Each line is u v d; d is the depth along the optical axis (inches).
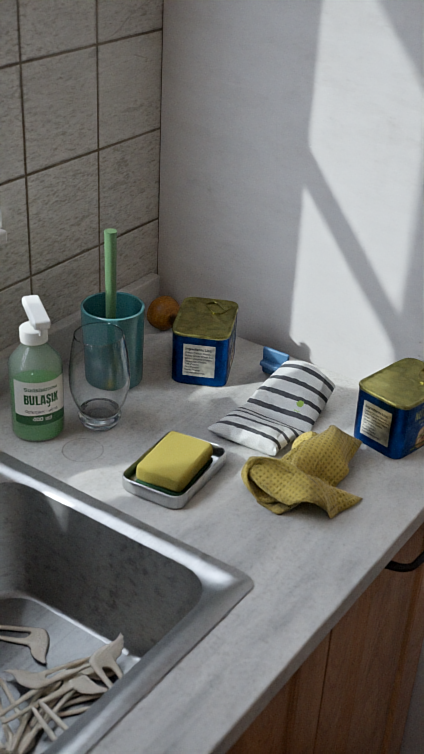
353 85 54.03
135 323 56.37
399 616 58.86
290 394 56.75
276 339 64.03
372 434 53.93
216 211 62.72
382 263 57.36
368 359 60.55
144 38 58.51
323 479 50.43
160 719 38.17
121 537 47.38
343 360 61.65
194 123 61.02
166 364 61.17
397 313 58.11
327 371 61.37
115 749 36.90
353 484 51.58
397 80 52.49
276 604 43.79
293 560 46.32
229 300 64.98
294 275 61.23
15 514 51.12
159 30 59.40
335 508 49.21
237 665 40.68
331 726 54.36
